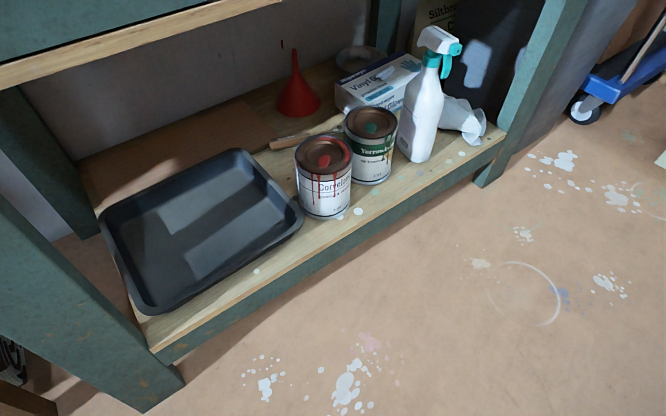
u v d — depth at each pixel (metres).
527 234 0.958
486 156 0.919
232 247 0.709
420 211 1.013
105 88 0.818
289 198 0.727
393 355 0.778
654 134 1.183
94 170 0.842
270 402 0.728
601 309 0.830
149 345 0.600
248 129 0.919
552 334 0.798
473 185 1.067
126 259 0.666
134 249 0.711
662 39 1.214
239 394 0.738
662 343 0.781
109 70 0.800
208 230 0.735
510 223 0.981
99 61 0.779
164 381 0.686
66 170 0.835
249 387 0.746
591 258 0.911
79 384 0.757
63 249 0.962
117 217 0.733
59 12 0.266
